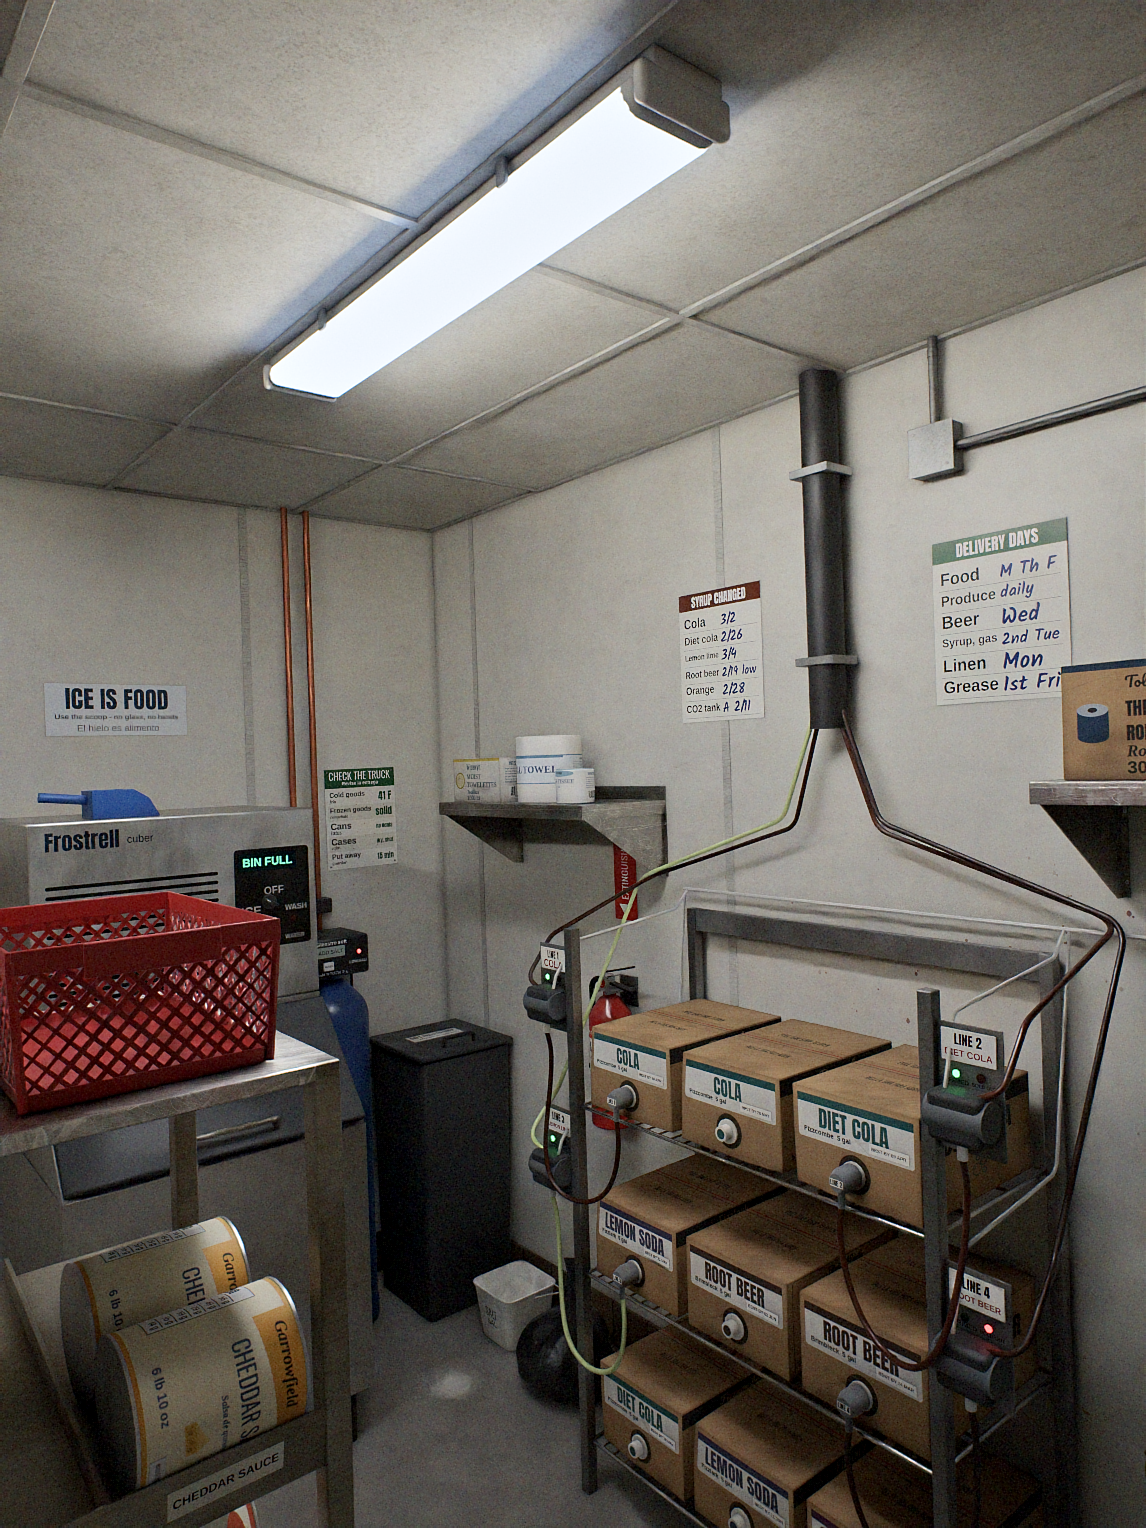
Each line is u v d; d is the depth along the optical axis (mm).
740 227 1750
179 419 2607
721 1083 2204
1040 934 2114
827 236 1785
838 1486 2084
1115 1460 2023
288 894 2938
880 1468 2132
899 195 1665
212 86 1346
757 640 2681
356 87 1357
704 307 2041
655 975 3023
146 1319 1140
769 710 2659
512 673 3549
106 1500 997
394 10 1221
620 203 1526
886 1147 1886
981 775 2206
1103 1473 2042
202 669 3374
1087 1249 2055
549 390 2489
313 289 1924
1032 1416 2154
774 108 1430
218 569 3414
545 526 3381
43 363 2226
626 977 3118
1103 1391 2038
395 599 3834
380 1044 3533
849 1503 2036
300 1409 1090
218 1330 1072
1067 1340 2052
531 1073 3522
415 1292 3427
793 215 1717
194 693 3356
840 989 2508
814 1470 2134
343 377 2170
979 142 1527
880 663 2395
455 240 1629
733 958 2777
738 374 2425
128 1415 999
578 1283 2560
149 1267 1176
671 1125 2332
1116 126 1498
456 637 3822
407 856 3843
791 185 1626
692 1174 2643
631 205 1669
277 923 1120
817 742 2543
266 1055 1120
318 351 2035
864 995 2454
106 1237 2368
